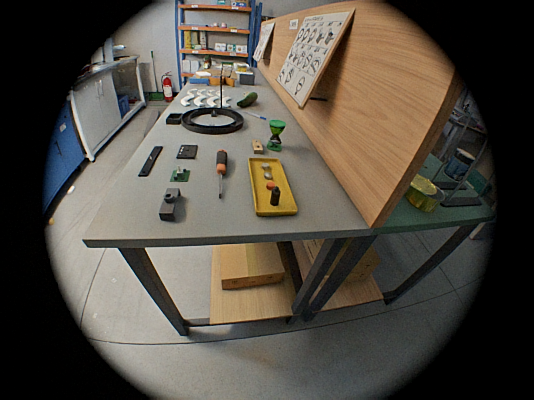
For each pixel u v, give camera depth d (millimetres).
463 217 556
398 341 975
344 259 661
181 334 882
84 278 1002
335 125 614
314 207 502
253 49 3337
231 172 571
